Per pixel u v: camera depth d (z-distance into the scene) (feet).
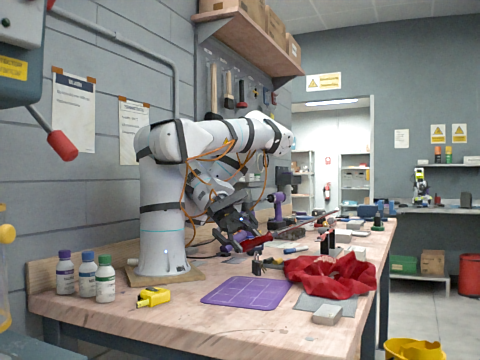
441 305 11.190
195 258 4.288
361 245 5.145
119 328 2.540
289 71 7.709
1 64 1.285
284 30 6.768
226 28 5.479
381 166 14.480
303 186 34.589
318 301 2.820
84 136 3.511
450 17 13.375
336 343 2.110
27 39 1.311
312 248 4.916
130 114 4.085
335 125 33.371
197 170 3.932
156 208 3.365
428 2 12.488
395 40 14.215
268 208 7.967
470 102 13.189
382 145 14.459
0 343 1.791
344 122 33.055
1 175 2.771
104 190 3.753
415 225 14.010
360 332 2.494
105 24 3.741
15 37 1.266
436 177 13.703
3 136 2.782
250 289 3.095
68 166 3.355
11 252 2.842
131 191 4.112
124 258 3.924
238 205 6.676
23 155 2.946
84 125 3.510
